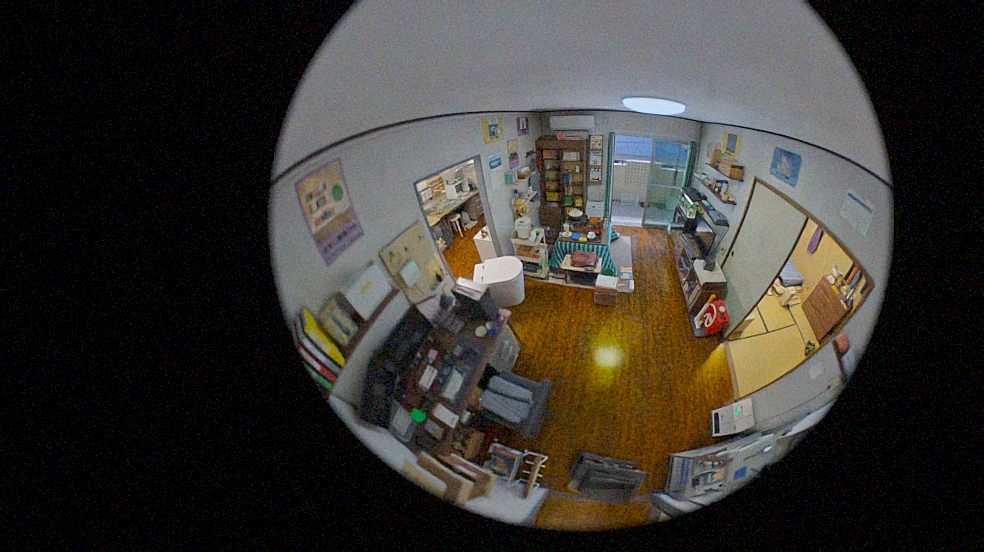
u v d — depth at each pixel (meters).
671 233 3.587
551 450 0.792
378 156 0.716
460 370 0.907
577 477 0.406
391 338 0.639
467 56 0.291
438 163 1.290
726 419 0.670
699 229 2.566
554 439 0.902
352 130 0.399
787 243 1.009
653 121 2.999
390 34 0.082
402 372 0.618
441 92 0.538
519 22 0.198
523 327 2.032
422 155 1.104
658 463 0.575
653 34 0.237
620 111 3.018
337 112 0.162
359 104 0.228
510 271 2.135
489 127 1.903
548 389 0.819
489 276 2.039
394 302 0.859
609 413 1.149
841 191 0.401
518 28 0.219
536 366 1.603
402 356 0.675
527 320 2.127
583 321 2.143
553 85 0.833
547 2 0.149
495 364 1.218
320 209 0.328
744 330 1.664
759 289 1.295
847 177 0.327
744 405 0.661
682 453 0.605
